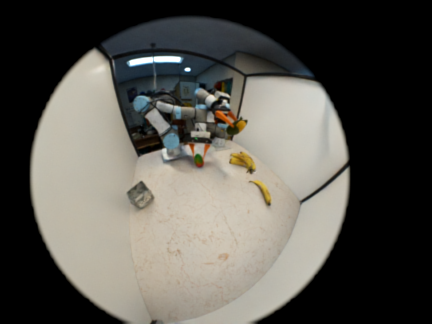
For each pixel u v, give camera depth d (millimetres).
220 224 264
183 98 2114
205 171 470
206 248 206
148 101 221
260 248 168
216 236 233
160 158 571
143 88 1423
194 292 94
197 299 74
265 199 307
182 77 1502
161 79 1391
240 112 585
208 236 236
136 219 267
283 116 252
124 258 128
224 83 891
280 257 104
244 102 485
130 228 237
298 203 249
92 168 137
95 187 140
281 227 197
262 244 177
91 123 118
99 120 153
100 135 171
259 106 382
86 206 93
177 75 1412
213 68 888
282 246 137
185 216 292
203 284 114
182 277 134
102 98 132
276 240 166
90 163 130
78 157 87
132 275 104
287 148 313
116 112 263
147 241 213
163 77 1355
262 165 532
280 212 249
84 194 96
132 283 80
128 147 427
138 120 2156
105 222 137
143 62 553
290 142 278
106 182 194
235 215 283
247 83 339
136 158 552
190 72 1279
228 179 425
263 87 254
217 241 220
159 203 328
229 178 430
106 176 199
